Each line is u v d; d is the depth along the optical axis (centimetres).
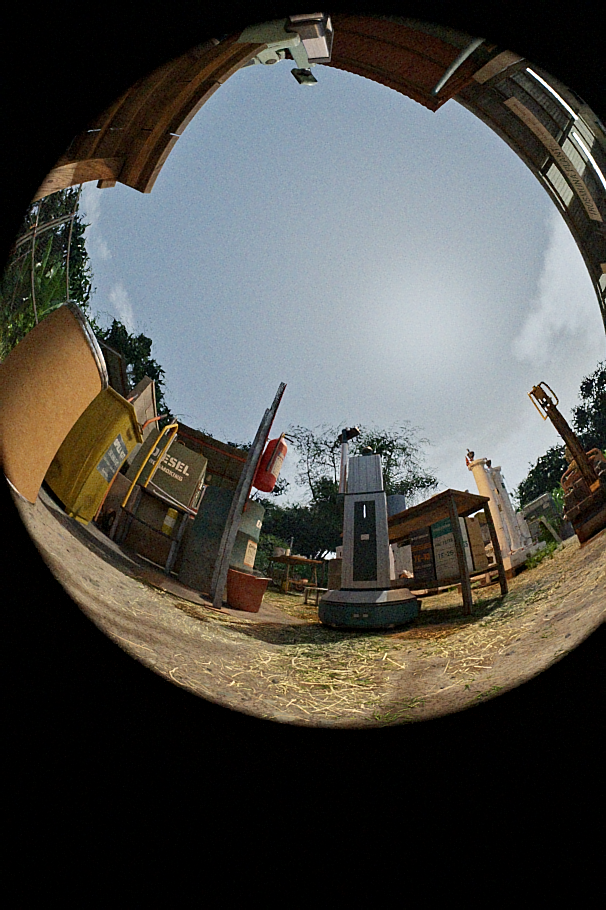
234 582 76.0
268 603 112.6
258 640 28.4
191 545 98.0
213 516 120.3
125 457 92.6
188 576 76.0
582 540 77.8
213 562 92.1
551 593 26.1
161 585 41.7
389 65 60.1
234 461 455.6
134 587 21.3
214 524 115.3
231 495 139.0
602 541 37.2
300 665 16.9
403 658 21.0
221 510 126.2
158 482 162.4
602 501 80.2
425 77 67.4
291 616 77.3
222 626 30.4
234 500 130.1
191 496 179.1
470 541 101.2
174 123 17.0
